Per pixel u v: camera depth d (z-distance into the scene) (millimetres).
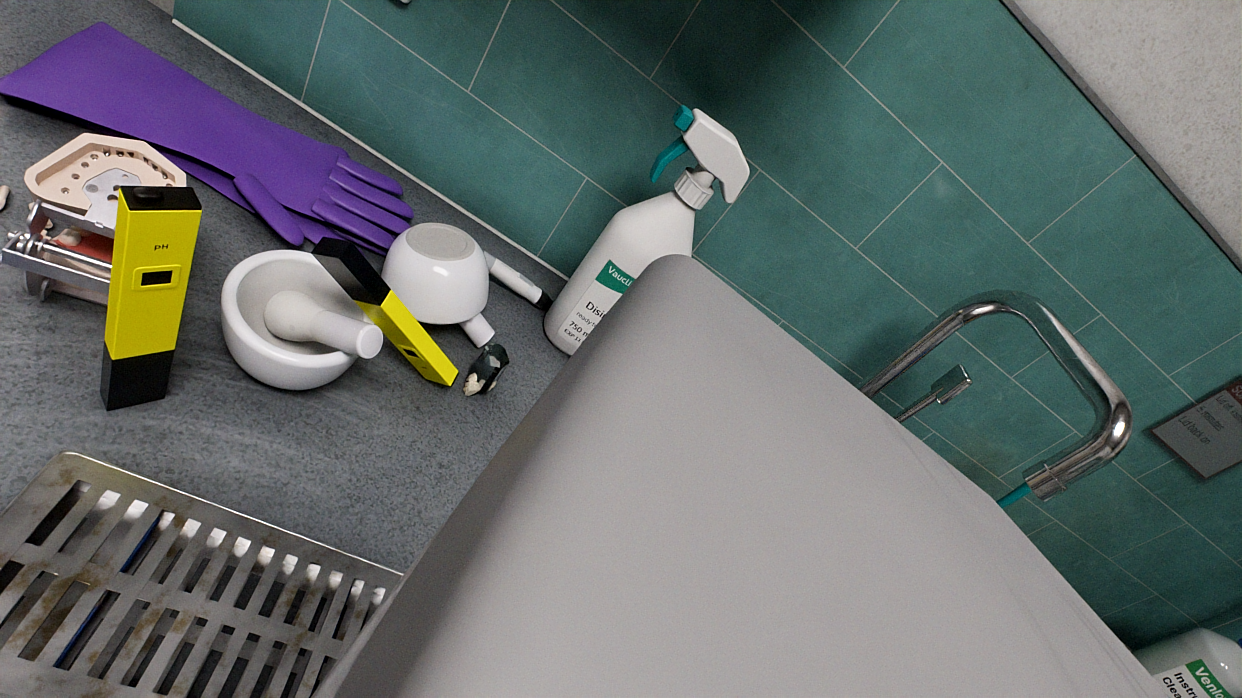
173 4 569
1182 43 522
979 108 560
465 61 573
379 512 396
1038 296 673
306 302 404
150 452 336
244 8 559
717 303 56
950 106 561
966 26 521
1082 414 769
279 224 471
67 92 429
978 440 811
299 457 386
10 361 323
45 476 275
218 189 474
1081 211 611
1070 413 770
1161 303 666
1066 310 681
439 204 649
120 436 332
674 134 599
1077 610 58
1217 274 640
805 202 630
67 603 277
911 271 667
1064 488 451
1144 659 909
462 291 498
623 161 620
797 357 62
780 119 582
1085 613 60
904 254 656
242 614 288
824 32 533
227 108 515
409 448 440
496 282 625
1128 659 56
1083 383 464
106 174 336
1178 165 583
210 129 490
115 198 340
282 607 299
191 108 492
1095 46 528
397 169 641
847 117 575
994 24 518
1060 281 660
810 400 51
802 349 68
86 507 277
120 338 302
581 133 606
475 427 490
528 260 686
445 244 509
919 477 57
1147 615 1019
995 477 851
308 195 509
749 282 693
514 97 589
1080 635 51
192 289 412
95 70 453
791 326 725
